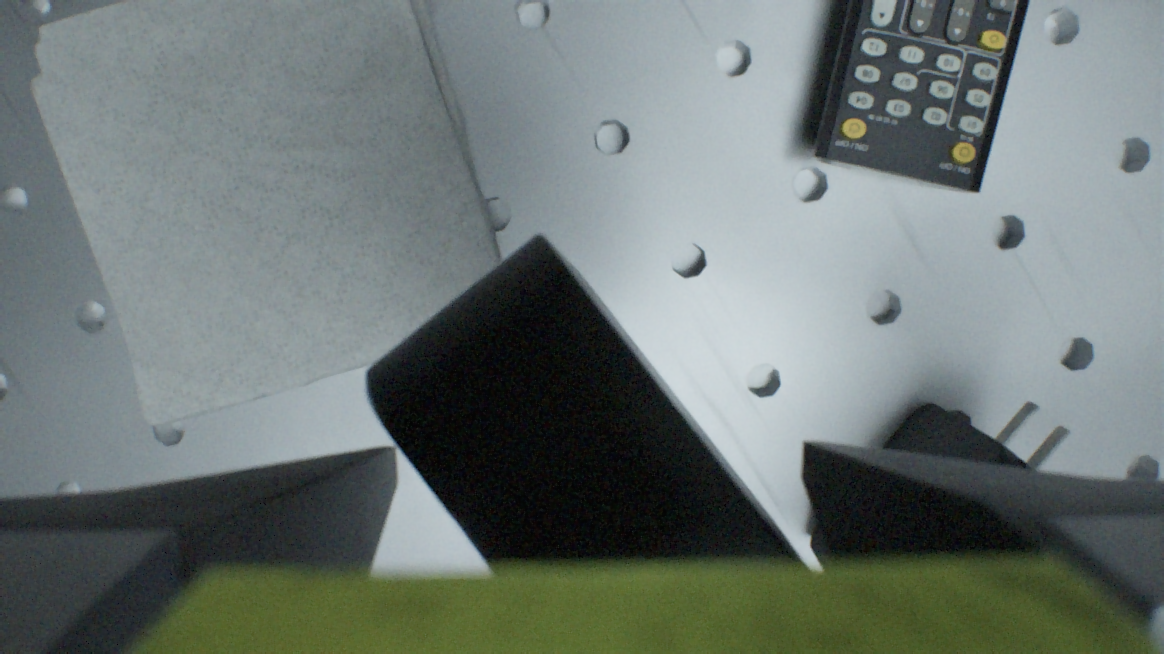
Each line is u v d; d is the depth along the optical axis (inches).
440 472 3.71
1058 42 11.06
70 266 11.58
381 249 11.19
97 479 11.99
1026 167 10.85
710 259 11.19
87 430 11.90
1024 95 10.73
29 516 2.40
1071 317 11.08
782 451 11.49
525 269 3.79
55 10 11.12
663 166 11.05
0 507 2.53
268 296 11.34
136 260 11.36
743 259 11.17
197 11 10.91
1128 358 11.12
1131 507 2.41
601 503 3.67
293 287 11.31
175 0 10.91
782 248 11.12
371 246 11.19
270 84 10.96
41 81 11.09
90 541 2.04
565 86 10.97
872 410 11.36
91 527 2.33
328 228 11.18
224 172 11.14
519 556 3.69
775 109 10.89
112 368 11.76
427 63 10.56
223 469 11.88
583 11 10.83
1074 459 11.33
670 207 11.12
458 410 3.71
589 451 3.68
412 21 10.47
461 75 11.01
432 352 3.78
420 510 11.84
